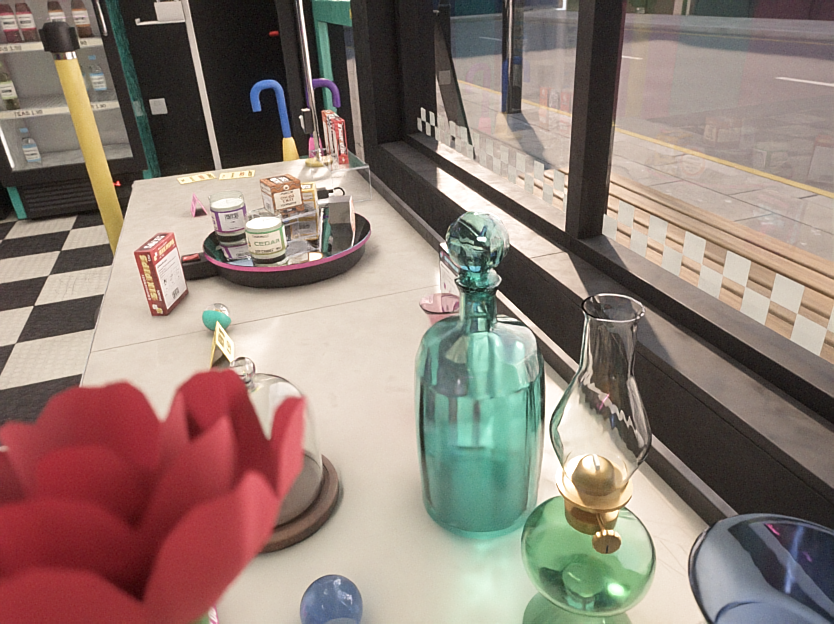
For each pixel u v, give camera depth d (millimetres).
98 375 932
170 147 3847
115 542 80
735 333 849
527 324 941
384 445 757
